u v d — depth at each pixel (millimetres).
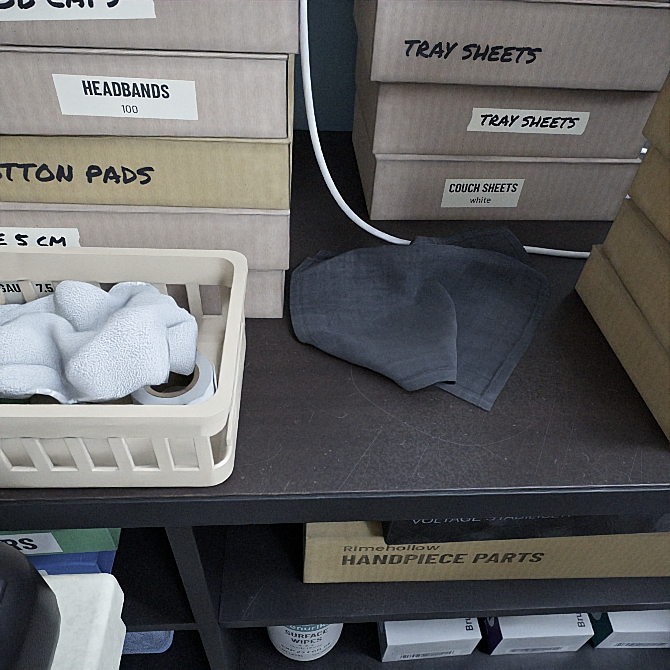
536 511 341
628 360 394
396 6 394
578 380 389
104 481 302
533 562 534
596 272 429
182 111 305
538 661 756
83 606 238
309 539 483
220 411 263
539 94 450
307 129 651
